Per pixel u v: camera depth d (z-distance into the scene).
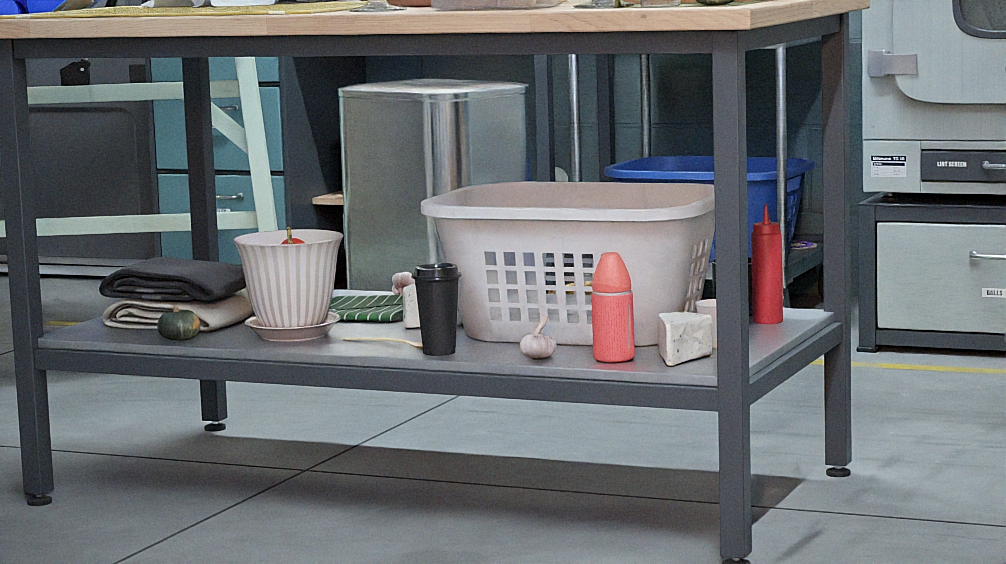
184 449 4.232
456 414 4.464
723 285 3.252
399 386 3.510
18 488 3.967
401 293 4.071
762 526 3.559
